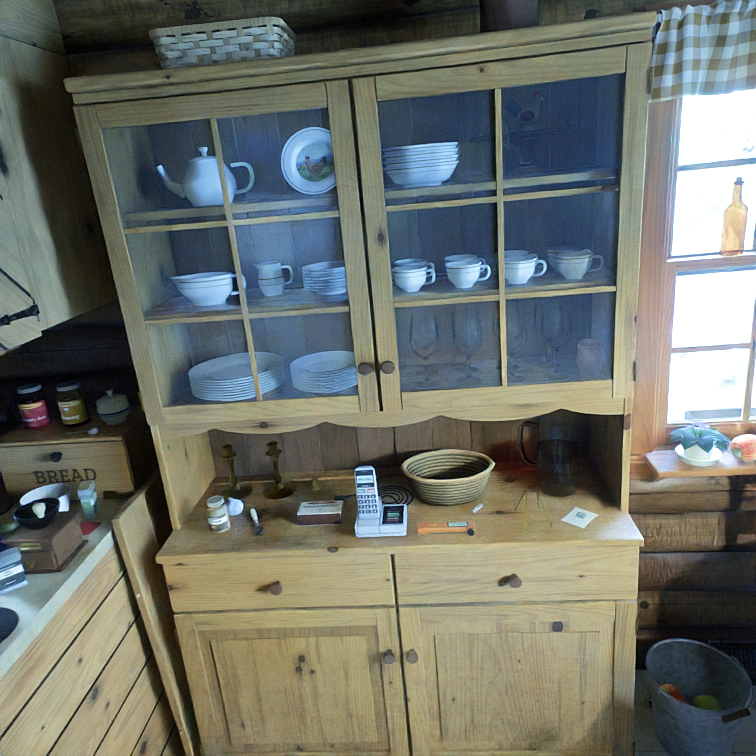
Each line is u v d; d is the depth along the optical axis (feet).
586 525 5.220
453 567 5.270
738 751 6.231
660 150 5.409
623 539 5.001
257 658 5.735
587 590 5.247
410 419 5.238
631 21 4.109
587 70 4.246
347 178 4.577
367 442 6.472
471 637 5.492
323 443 6.512
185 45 4.579
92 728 5.048
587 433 6.267
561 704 5.654
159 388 5.261
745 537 6.624
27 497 5.769
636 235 4.566
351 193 4.609
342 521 5.619
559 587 5.257
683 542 6.701
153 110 4.524
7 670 4.133
